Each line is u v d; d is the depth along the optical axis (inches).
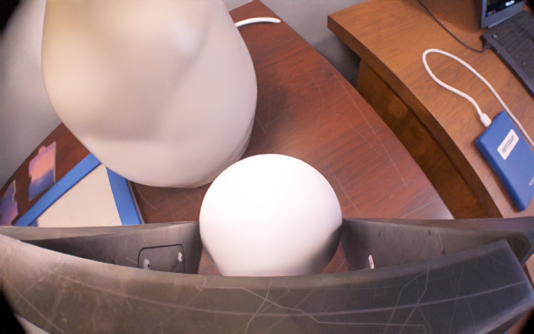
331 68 9.44
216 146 5.98
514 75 11.06
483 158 9.70
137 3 3.26
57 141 10.20
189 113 4.85
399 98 13.55
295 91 9.23
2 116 8.06
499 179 9.20
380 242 2.75
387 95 14.50
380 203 7.47
